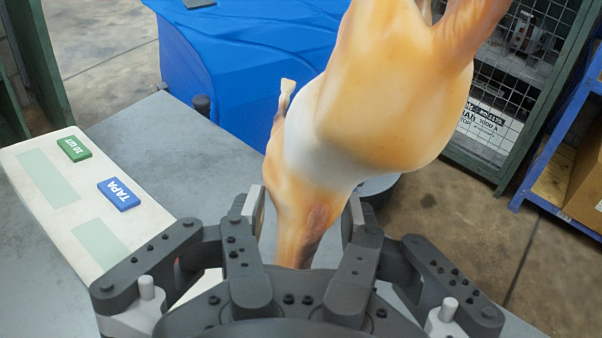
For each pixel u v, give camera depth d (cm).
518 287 132.3
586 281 134.8
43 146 38.0
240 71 77.0
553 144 133.4
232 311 10.9
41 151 37.2
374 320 11.5
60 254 26.9
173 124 48.8
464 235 148.4
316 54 84.9
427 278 14.0
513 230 151.9
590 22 106.4
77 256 28.4
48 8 269.3
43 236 27.7
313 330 7.5
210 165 44.2
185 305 11.5
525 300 128.4
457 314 12.2
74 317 23.6
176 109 51.0
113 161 43.2
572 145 174.8
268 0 77.1
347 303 10.9
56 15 260.1
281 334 7.3
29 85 177.0
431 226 150.5
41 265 25.9
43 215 30.7
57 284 25.1
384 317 11.6
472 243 145.9
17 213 28.9
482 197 164.1
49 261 26.3
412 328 11.2
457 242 145.8
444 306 12.2
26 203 31.4
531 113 135.8
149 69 212.9
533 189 150.2
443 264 14.3
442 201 160.6
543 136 178.5
